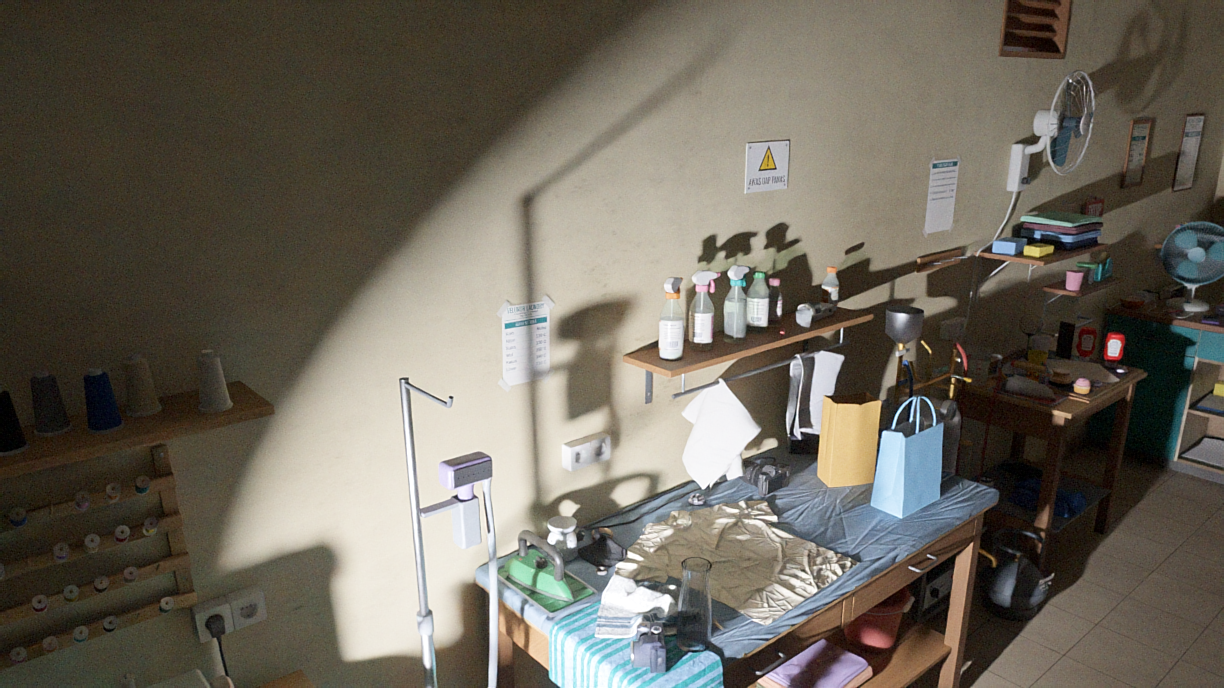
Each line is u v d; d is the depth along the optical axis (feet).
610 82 7.336
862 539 7.974
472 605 7.691
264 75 5.537
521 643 7.395
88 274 5.153
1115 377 12.254
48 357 5.116
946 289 11.840
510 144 6.844
